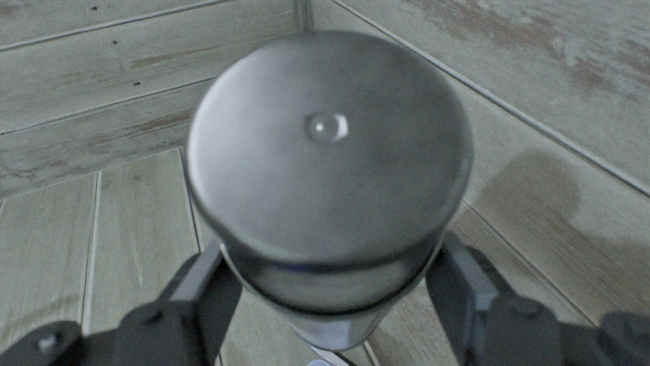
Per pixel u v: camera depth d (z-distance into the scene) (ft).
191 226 2.221
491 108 1.207
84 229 2.299
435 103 0.254
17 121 2.334
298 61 0.280
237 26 2.462
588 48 0.855
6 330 1.829
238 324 1.724
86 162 2.654
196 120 0.260
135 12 2.207
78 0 2.074
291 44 0.288
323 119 0.256
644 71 0.764
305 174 0.236
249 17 2.455
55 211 2.453
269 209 0.226
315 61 0.279
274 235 0.218
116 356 0.223
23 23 2.049
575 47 0.883
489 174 1.321
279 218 0.223
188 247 2.102
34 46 2.130
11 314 1.895
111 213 2.381
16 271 2.104
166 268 2.008
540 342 0.216
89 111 2.452
